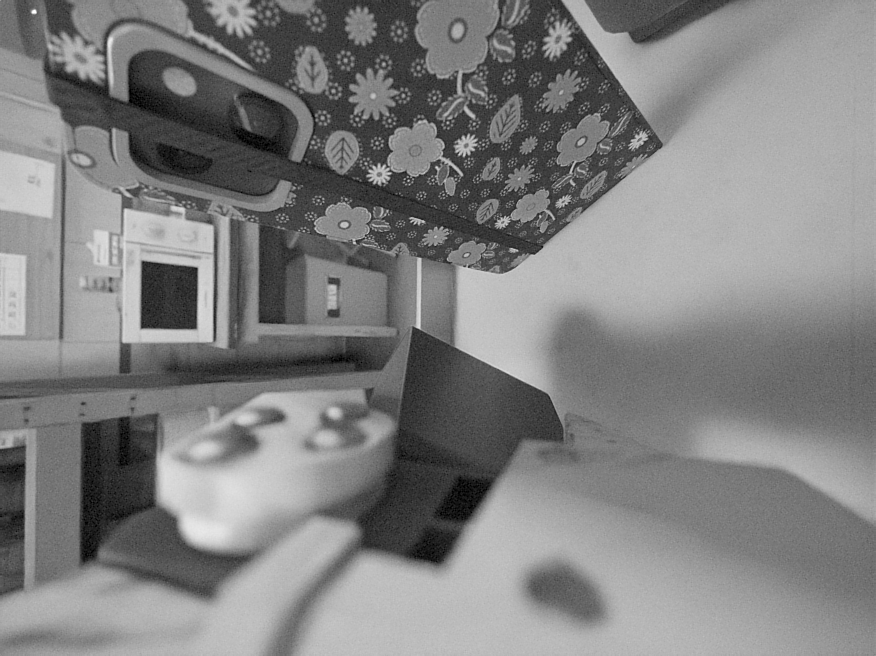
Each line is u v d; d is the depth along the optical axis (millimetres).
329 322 1555
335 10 60
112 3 51
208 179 82
